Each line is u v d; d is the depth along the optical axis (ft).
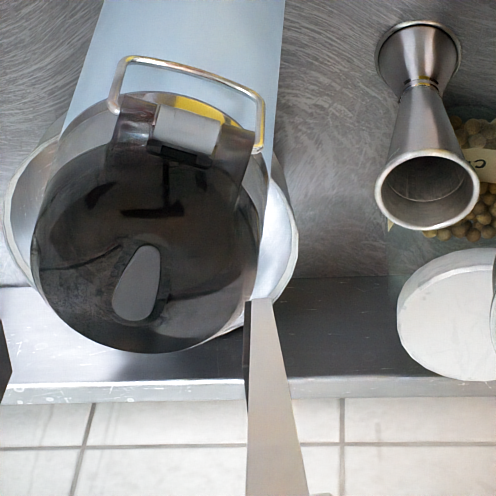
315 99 2.051
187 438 2.173
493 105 2.032
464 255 1.747
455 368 1.869
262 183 1.309
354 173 2.156
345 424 2.157
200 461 2.127
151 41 1.368
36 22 1.992
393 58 1.916
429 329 1.814
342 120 2.077
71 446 2.195
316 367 2.142
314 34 1.963
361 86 2.026
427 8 1.915
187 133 1.177
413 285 1.780
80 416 2.248
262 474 0.738
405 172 1.796
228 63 1.371
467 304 1.771
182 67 1.304
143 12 1.430
